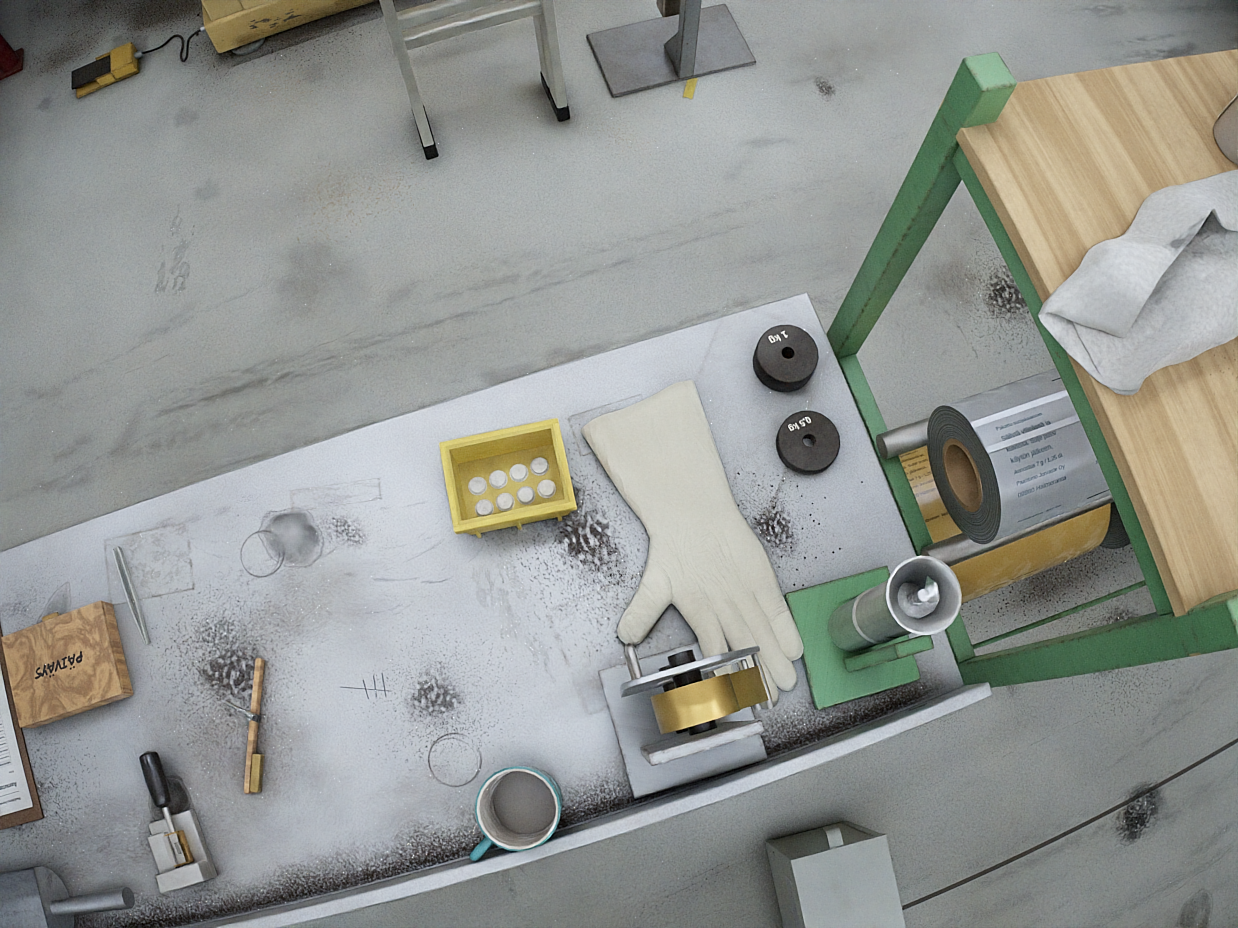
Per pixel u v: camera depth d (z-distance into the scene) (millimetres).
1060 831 1716
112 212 2130
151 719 967
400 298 2046
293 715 970
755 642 974
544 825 932
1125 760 1751
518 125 2170
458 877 859
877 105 2185
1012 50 2245
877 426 1147
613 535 1022
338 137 2171
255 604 1003
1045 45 2254
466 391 1984
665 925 1686
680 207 2102
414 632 994
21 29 2335
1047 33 2267
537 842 844
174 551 1020
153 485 1934
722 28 2238
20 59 2284
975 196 721
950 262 2063
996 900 1682
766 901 1696
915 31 2256
